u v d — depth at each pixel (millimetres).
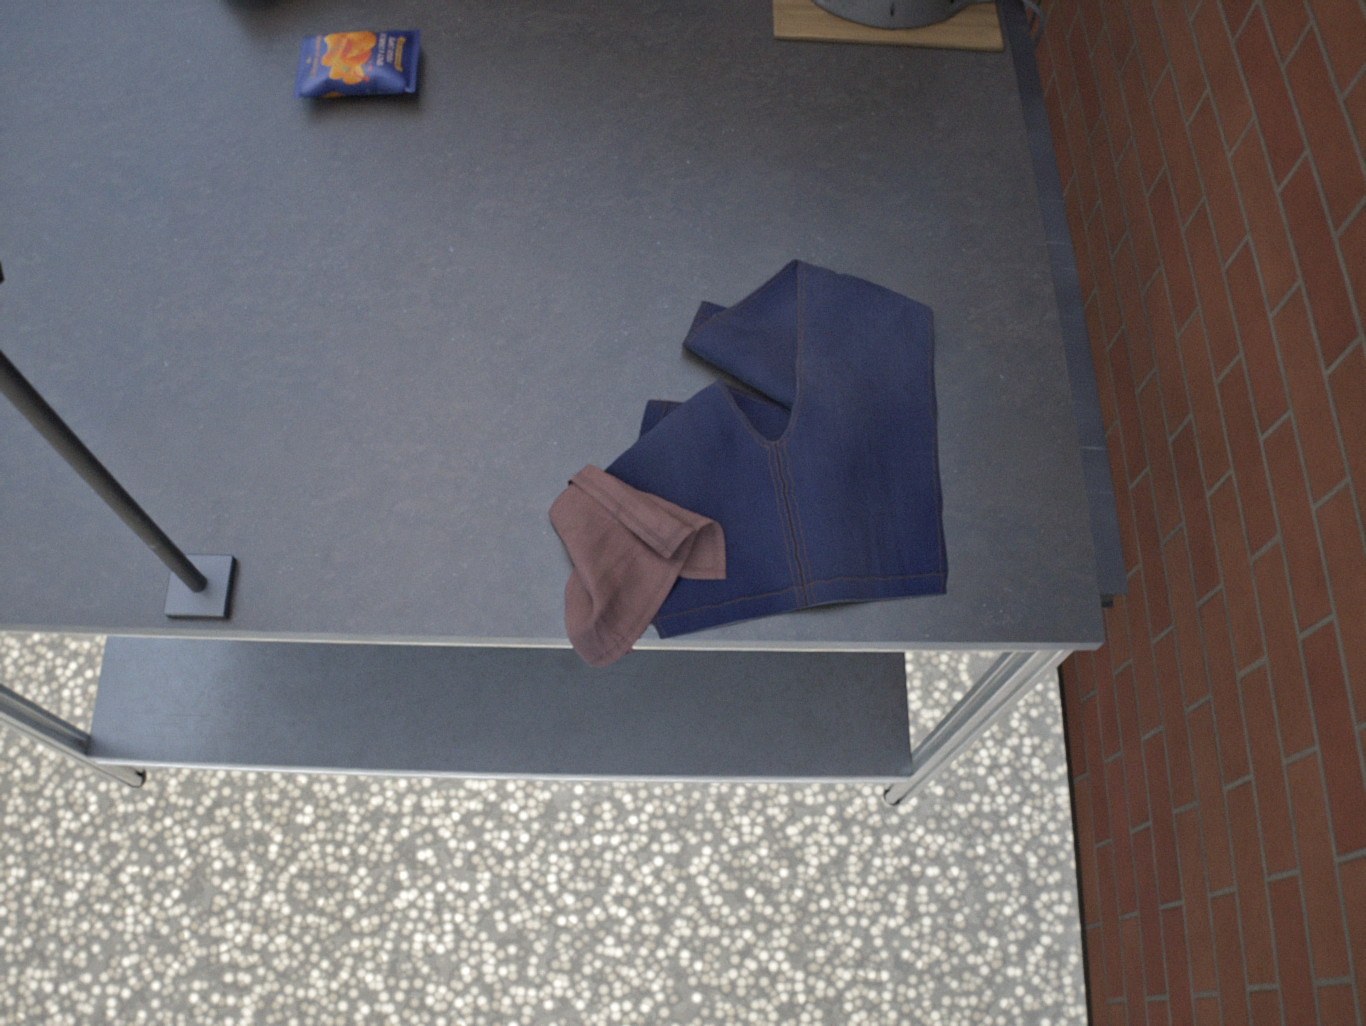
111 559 1066
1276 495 1249
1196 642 1444
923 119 1312
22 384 712
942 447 1144
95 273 1193
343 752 1651
